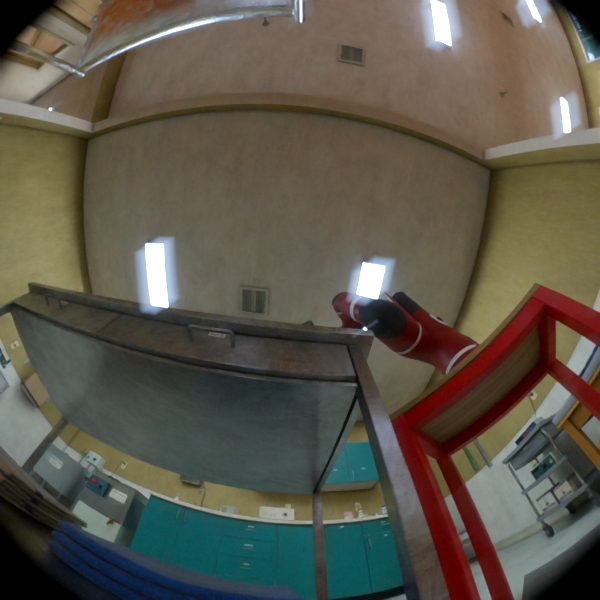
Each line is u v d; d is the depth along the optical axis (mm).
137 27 131
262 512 1452
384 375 2886
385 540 1069
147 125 1649
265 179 1987
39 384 1180
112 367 358
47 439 363
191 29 1315
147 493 1466
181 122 1691
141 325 416
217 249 2228
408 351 649
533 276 1398
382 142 1845
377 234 2200
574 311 193
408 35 1421
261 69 1726
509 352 295
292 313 2507
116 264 2235
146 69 1507
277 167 1946
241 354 394
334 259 2293
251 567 799
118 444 506
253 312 2472
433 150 1845
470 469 1588
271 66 1714
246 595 93
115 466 1595
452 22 1150
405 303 836
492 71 1457
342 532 1190
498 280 1892
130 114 1450
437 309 2530
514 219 1617
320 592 219
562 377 280
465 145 1669
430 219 2132
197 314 459
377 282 2317
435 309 2529
